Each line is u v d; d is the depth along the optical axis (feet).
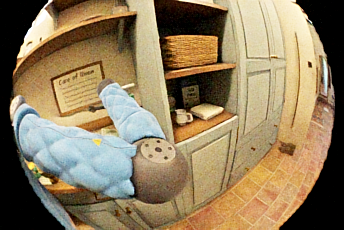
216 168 2.527
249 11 1.854
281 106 3.758
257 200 2.685
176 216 2.476
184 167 0.475
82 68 2.179
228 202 3.038
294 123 4.005
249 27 1.938
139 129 0.602
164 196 0.399
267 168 3.752
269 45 2.417
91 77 2.344
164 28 2.688
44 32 1.379
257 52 2.209
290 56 3.462
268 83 2.730
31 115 0.372
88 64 2.220
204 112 2.434
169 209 2.189
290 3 1.799
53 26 1.491
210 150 2.222
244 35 1.935
